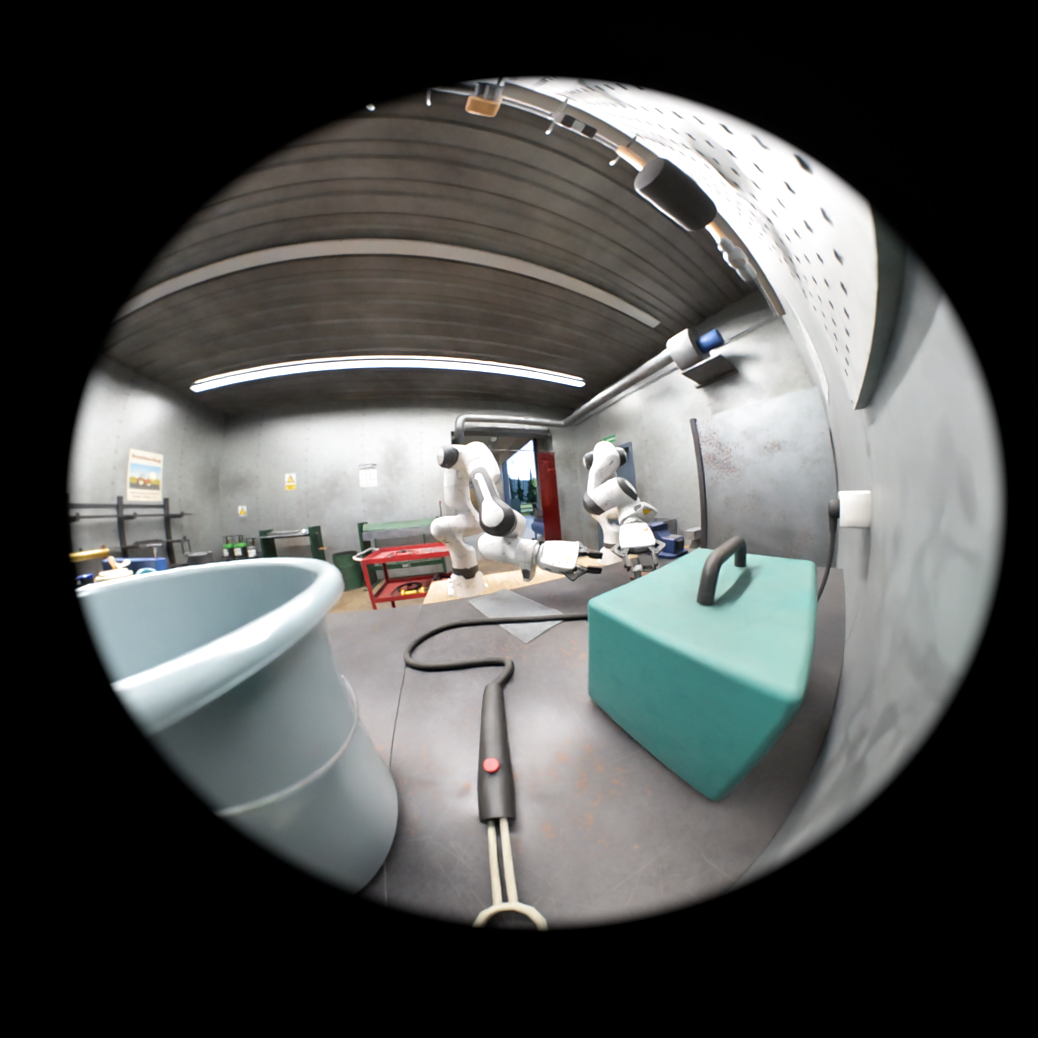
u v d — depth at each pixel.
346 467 2.720
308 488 2.460
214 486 1.612
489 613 0.495
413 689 0.235
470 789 0.097
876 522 0.114
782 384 1.143
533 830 0.058
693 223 0.104
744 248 0.309
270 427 2.124
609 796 0.086
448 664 0.291
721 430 1.073
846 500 0.170
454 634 0.401
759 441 0.874
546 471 5.917
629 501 0.660
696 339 1.469
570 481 4.305
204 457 1.389
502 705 0.203
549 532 4.944
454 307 1.490
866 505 0.141
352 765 0.055
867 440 0.125
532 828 0.060
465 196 0.501
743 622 0.121
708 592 0.160
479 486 0.580
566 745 0.152
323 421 2.529
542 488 6.284
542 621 0.446
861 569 0.156
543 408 4.099
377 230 0.573
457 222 0.684
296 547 2.346
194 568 0.078
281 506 2.256
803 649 0.071
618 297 1.455
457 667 0.292
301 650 0.066
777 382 1.176
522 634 0.398
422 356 2.141
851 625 0.138
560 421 3.824
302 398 2.214
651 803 0.069
